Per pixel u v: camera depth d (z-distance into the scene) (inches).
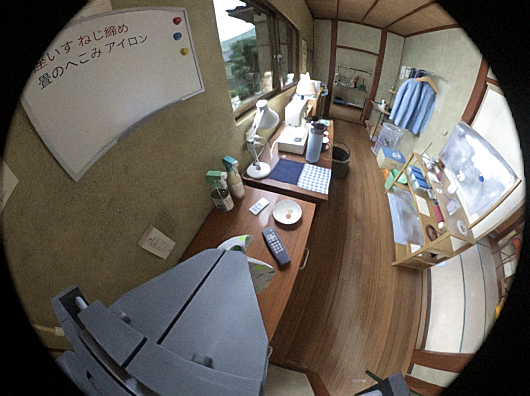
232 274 2.63
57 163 3.46
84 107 4.08
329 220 53.15
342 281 38.37
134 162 10.39
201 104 15.76
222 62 15.28
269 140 43.34
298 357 25.27
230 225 22.84
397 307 27.62
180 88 11.62
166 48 7.51
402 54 41.69
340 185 63.93
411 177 40.22
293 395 11.16
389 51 46.56
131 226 11.37
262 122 25.92
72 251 5.06
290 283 16.60
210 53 12.68
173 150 14.53
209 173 18.55
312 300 36.24
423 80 24.87
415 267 31.88
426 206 31.09
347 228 50.00
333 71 83.36
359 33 47.74
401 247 37.69
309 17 43.83
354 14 31.63
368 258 41.34
